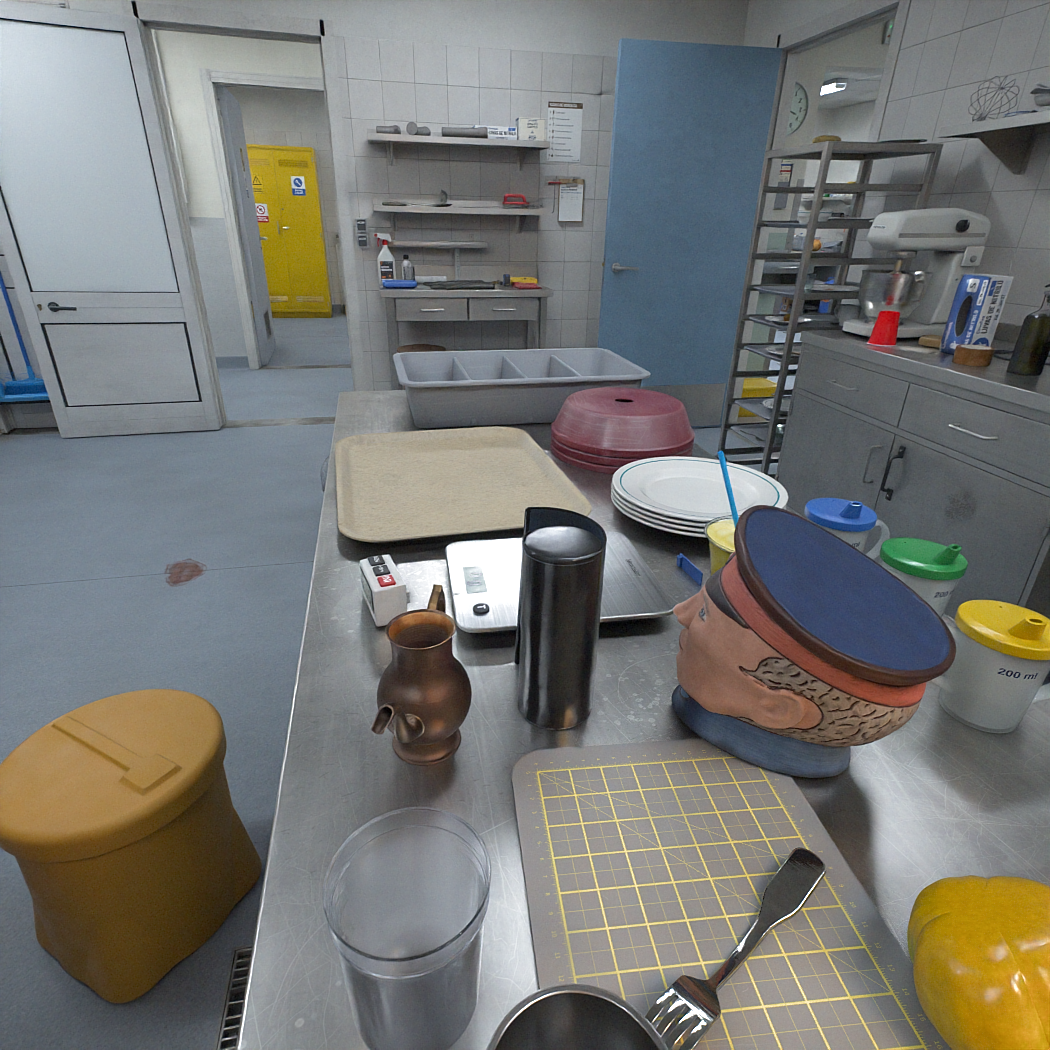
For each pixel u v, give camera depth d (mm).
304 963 390
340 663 644
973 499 1922
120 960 1151
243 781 1630
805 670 461
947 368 1974
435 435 1265
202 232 5261
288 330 7626
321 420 4411
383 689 509
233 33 3472
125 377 3906
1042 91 2074
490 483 1065
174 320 3848
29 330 3681
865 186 2542
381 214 3911
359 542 879
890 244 2306
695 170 3721
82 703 1877
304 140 8093
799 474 2702
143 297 3760
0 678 1972
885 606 496
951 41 2590
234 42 4821
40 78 3289
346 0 3472
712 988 371
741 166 3765
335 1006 370
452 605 742
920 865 458
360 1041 355
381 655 656
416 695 495
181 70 4826
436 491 1030
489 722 573
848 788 516
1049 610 1824
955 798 511
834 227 2584
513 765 529
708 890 433
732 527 672
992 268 2472
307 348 6678
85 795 1096
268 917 415
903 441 2158
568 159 3995
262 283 6122
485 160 3907
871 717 462
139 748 1190
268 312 6340
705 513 886
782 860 454
